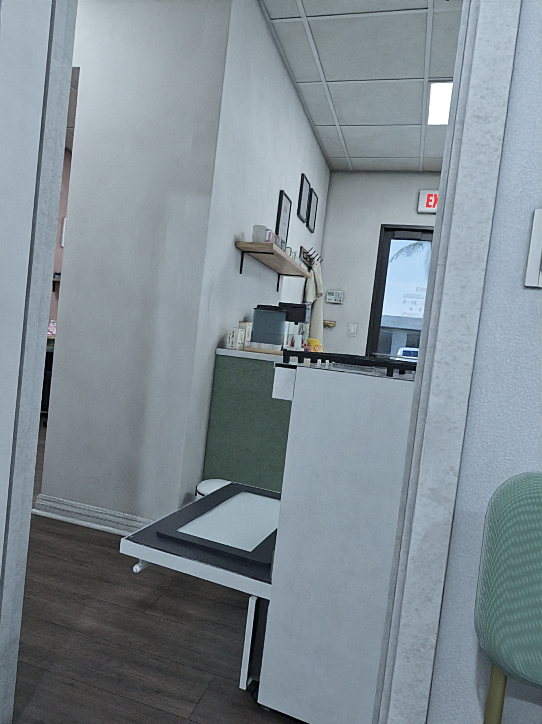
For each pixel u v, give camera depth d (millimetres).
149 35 2237
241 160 2455
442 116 3335
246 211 2610
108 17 2293
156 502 2261
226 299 2488
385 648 853
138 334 2274
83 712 1228
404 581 801
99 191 2319
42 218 1052
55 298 4924
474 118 750
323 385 1230
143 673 1390
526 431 749
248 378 2395
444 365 767
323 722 1232
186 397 2213
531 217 743
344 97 3246
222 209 2302
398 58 2751
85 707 1245
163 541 1471
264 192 2856
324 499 1230
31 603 1665
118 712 1241
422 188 4397
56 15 1021
